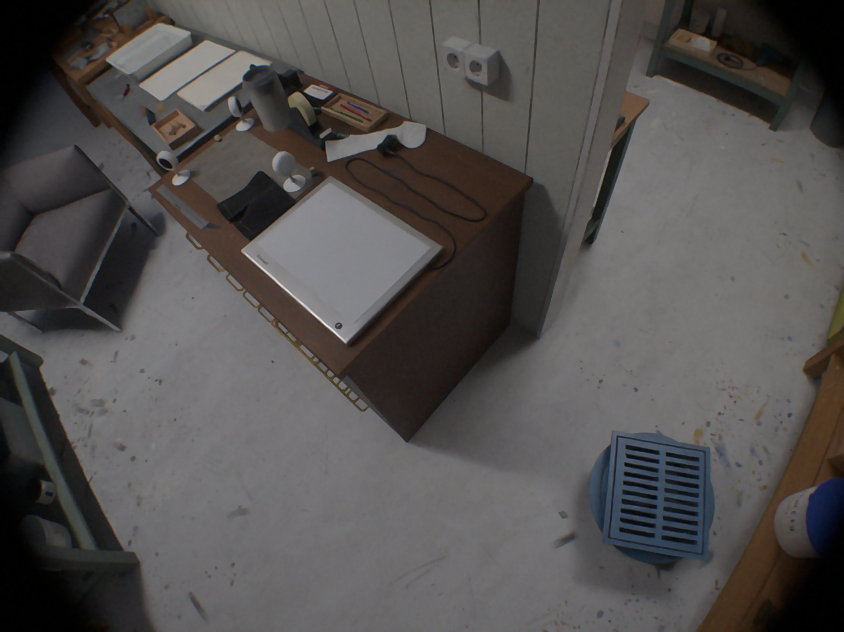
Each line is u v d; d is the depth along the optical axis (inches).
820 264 67.11
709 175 80.03
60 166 69.06
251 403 69.24
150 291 84.80
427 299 39.31
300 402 68.18
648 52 103.25
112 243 94.43
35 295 66.15
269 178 44.07
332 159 45.44
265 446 65.31
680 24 94.43
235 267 39.93
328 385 68.99
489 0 29.78
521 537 54.49
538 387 64.14
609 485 48.33
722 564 48.80
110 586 56.76
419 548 55.50
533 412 62.41
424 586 53.10
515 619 49.78
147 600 55.44
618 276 71.60
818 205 73.22
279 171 41.32
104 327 81.99
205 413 69.44
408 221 39.75
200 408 70.01
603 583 50.30
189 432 68.10
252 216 42.00
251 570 56.46
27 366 80.30
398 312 35.00
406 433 59.57
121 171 108.99
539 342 67.69
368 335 34.32
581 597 49.91
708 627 39.77
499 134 40.49
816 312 63.04
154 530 60.65
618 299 69.49
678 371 62.21
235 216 42.96
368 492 59.98
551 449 59.50
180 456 66.21
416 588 53.09
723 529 50.85
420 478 60.00
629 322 67.23
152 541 59.83
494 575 52.68
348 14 41.79
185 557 58.21
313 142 46.45
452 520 56.71
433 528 56.53
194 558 58.02
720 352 62.59
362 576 54.60
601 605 49.08
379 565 55.04
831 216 71.60
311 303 35.63
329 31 46.28
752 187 77.27
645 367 63.29
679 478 47.43
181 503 62.34
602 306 69.27
